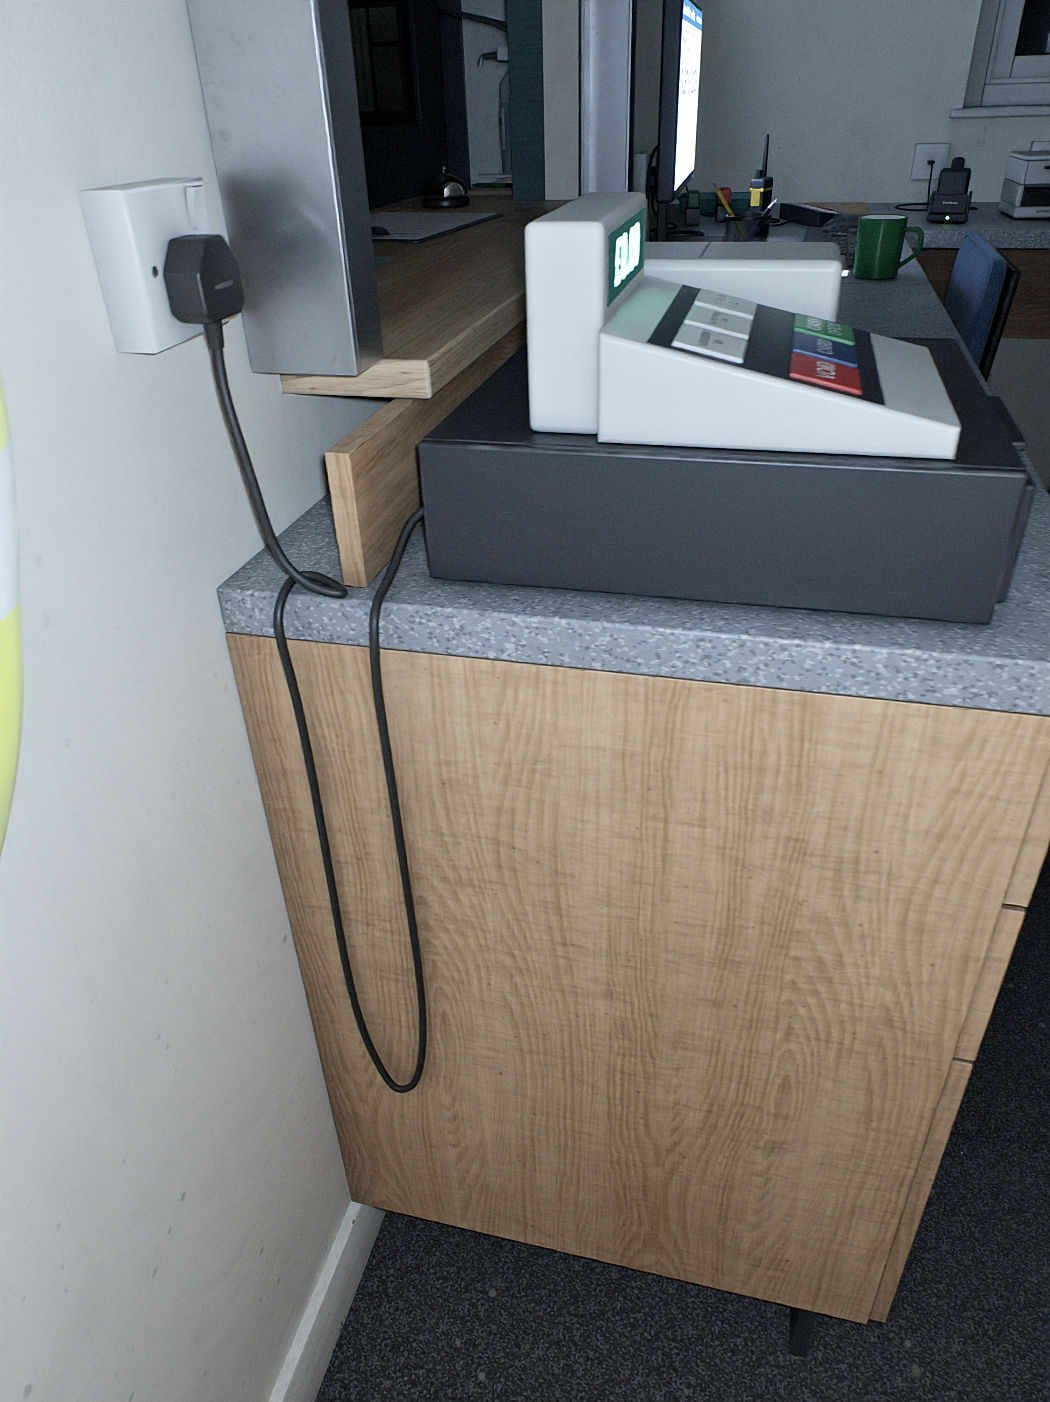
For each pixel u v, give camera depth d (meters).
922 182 2.661
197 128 0.632
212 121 0.632
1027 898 0.681
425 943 0.860
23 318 0.505
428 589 0.696
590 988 0.838
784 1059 0.826
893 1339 1.086
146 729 0.648
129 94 0.566
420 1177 1.070
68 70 0.517
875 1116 0.836
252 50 0.604
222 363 0.610
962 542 0.593
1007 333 2.777
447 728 0.724
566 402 0.638
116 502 0.593
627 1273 1.155
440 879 0.812
